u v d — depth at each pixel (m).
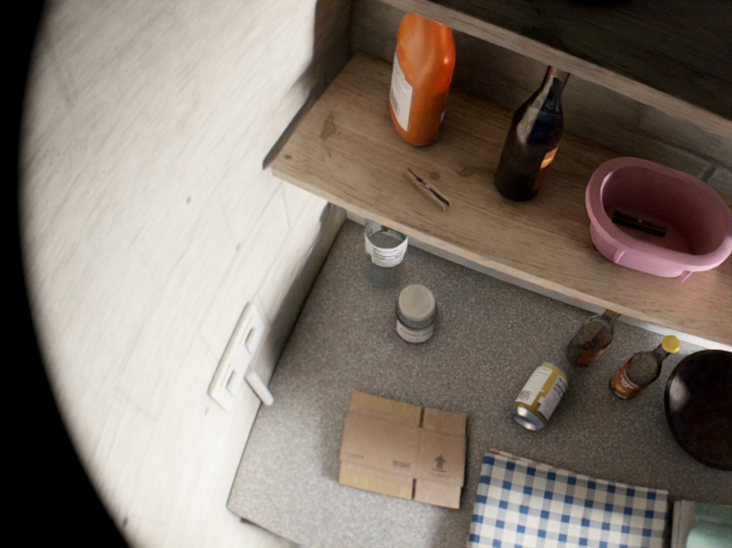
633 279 0.704
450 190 0.669
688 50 0.491
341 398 0.813
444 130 0.718
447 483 0.803
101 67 0.236
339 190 0.598
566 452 0.935
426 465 0.806
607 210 0.748
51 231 0.212
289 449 0.713
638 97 0.447
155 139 0.333
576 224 0.719
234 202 0.522
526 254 0.662
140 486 0.344
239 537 0.657
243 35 0.429
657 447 1.011
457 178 0.683
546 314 1.092
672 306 0.703
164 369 0.407
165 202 0.372
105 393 0.291
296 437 0.732
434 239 0.624
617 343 1.118
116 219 0.296
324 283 0.919
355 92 0.689
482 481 0.827
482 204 0.677
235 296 0.578
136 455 0.342
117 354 0.313
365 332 0.905
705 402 1.099
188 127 0.382
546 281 0.655
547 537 0.812
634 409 1.043
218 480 0.569
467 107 0.758
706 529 0.897
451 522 0.770
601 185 0.674
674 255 0.656
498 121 0.767
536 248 0.673
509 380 0.976
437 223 0.634
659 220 0.774
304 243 0.812
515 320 1.056
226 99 0.439
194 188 0.422
